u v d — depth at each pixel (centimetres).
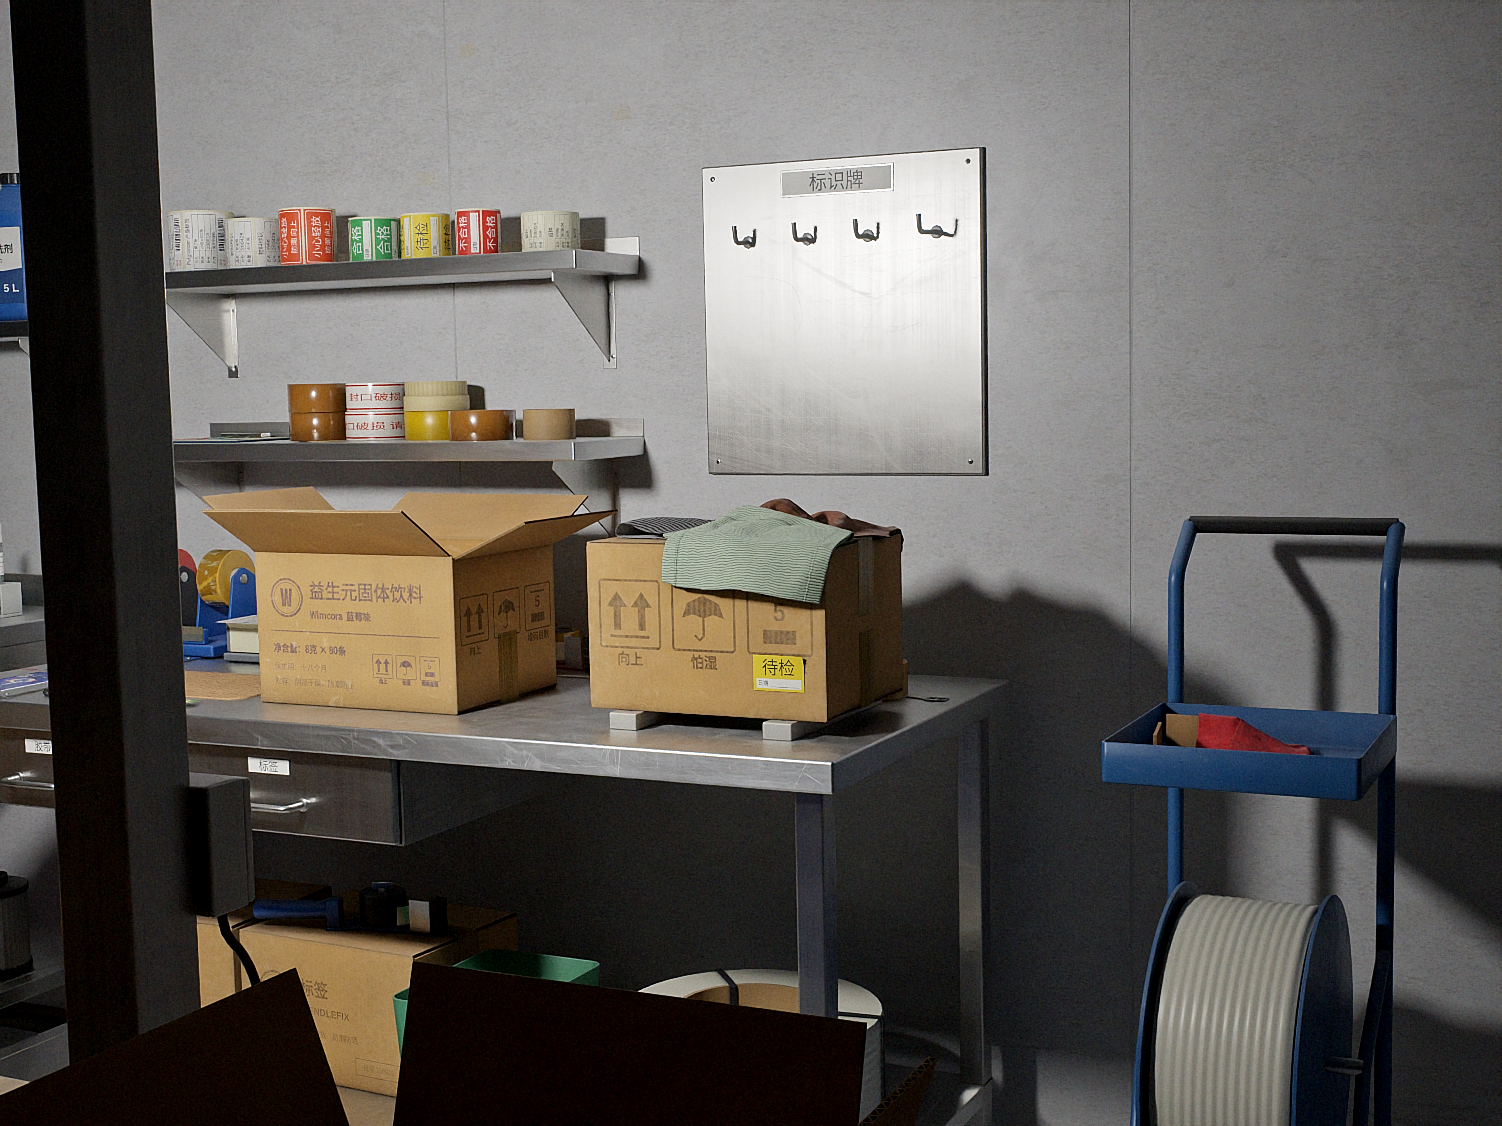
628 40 307.2
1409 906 267.6
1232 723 240.4
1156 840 282.3
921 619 295.0
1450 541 260.6
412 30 324.6
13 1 116.8
